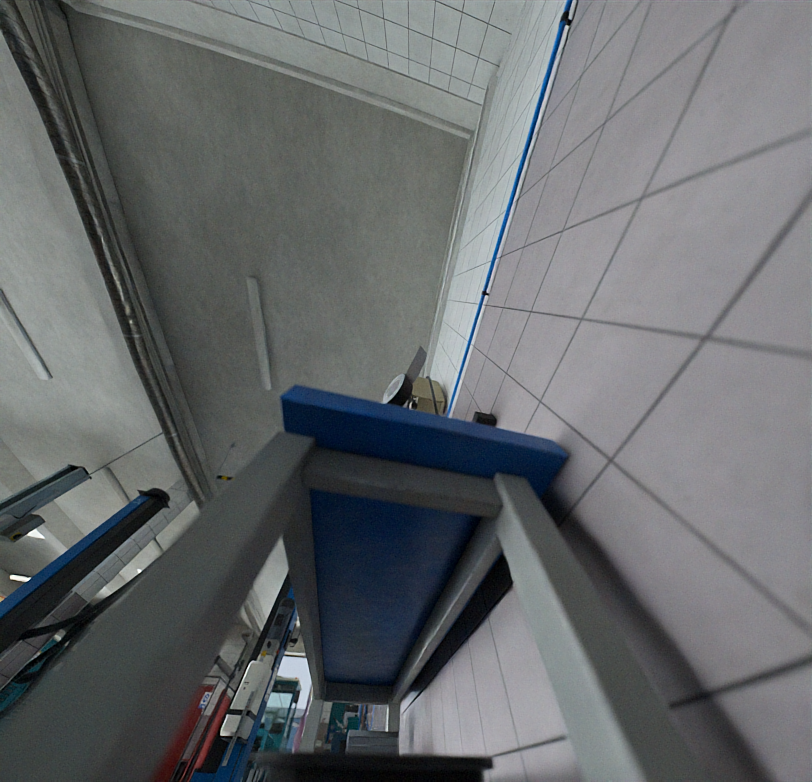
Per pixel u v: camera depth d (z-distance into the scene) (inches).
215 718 209.48
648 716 6.55
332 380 123.61
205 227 90.16
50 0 60.30
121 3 59.66
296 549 16.25
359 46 58.33
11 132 74.80
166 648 5.52
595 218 16.46
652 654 9.37
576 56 21.80
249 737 60.30
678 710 8.27
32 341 111.38
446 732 27.19
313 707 39.95
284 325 109.31
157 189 84.05
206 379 122.77
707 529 8.38
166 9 59.12
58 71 64.85
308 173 82.79
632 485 11.30
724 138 9.48
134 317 93.54
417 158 81.12
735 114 9.18
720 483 8.23
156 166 80.87
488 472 15.83
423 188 85.21
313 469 12.74
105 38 65.82
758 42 8.64
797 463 6.62
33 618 69.76
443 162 81.68
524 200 28.99
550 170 23.71
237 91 72.45
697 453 9.02
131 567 222.64
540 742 14.02
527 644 16.60
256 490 9.98
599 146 17.05
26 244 91.25
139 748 4.79
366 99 73.07
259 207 87.40
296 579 18.44
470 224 59.61
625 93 15.22
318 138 78.31
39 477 160.00
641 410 11.43
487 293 36.88
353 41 57.41
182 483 143.18
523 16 40.90
